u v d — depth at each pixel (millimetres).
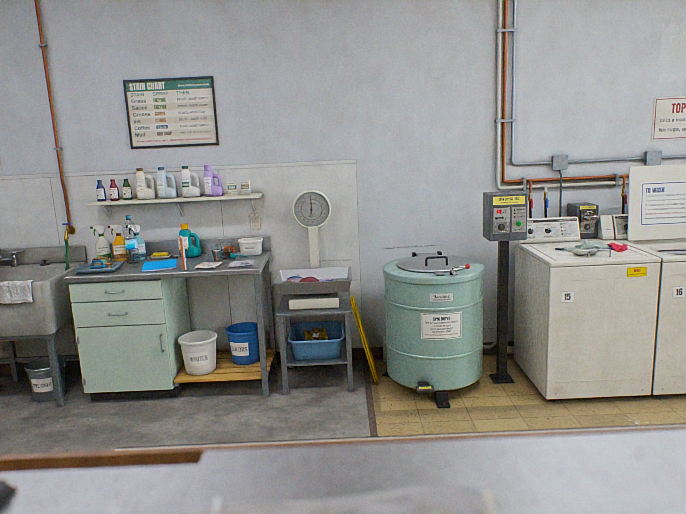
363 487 712
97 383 3905
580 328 3542
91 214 4272
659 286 3511
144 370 3887
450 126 4145
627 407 3571
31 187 4229
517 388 3900
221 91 4091
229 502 695
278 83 4080
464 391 3892
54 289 3835
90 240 4312
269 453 799
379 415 3616
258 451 805
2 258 4269
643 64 4060
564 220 4055
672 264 3459
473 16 3990
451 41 4024
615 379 3612
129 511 710
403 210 4271
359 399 3847
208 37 4015
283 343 3895
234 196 4047
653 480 699
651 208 3943
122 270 3866
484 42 4026
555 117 4134
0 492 731
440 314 3604
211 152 4179
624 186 4140
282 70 4062
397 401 3793
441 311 3601
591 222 4072
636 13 3989
